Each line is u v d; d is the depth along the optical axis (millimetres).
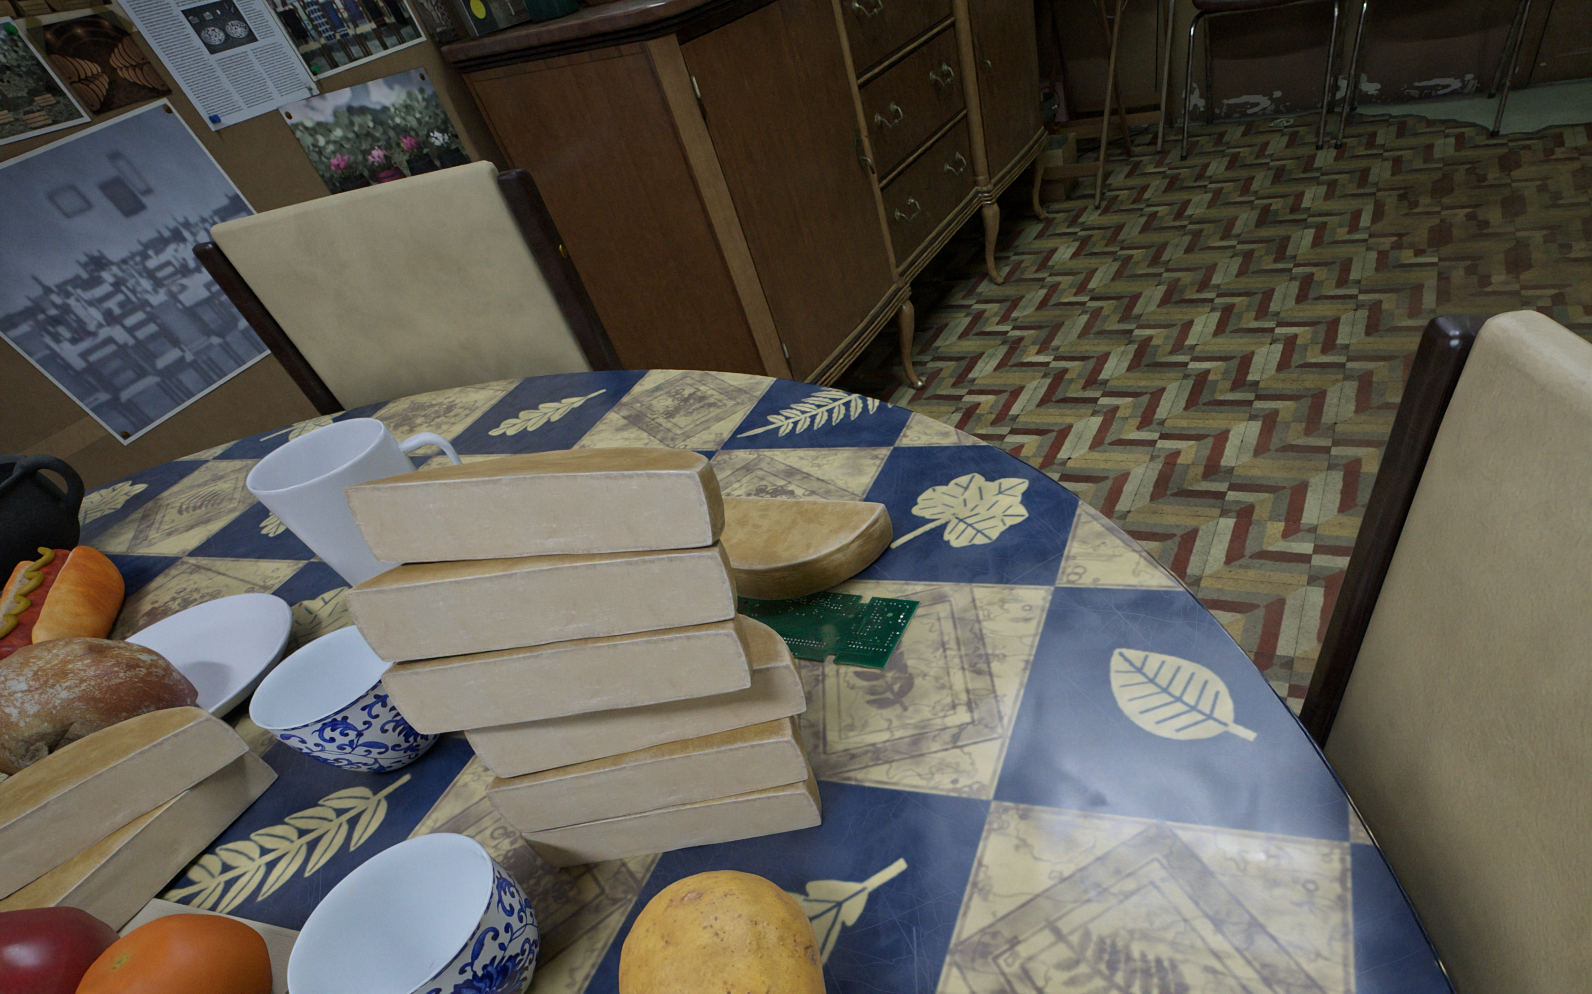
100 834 400
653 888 362
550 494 280
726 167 1448
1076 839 340
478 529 289
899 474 557
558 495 280
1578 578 214
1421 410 281
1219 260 2499
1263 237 2554
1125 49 3362
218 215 1189
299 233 738
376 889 327
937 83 2139
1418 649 293
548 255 754
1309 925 299
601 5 1383
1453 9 2940
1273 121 3285
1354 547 343
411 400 812
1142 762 361
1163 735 369
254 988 336
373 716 406
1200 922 307
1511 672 243
